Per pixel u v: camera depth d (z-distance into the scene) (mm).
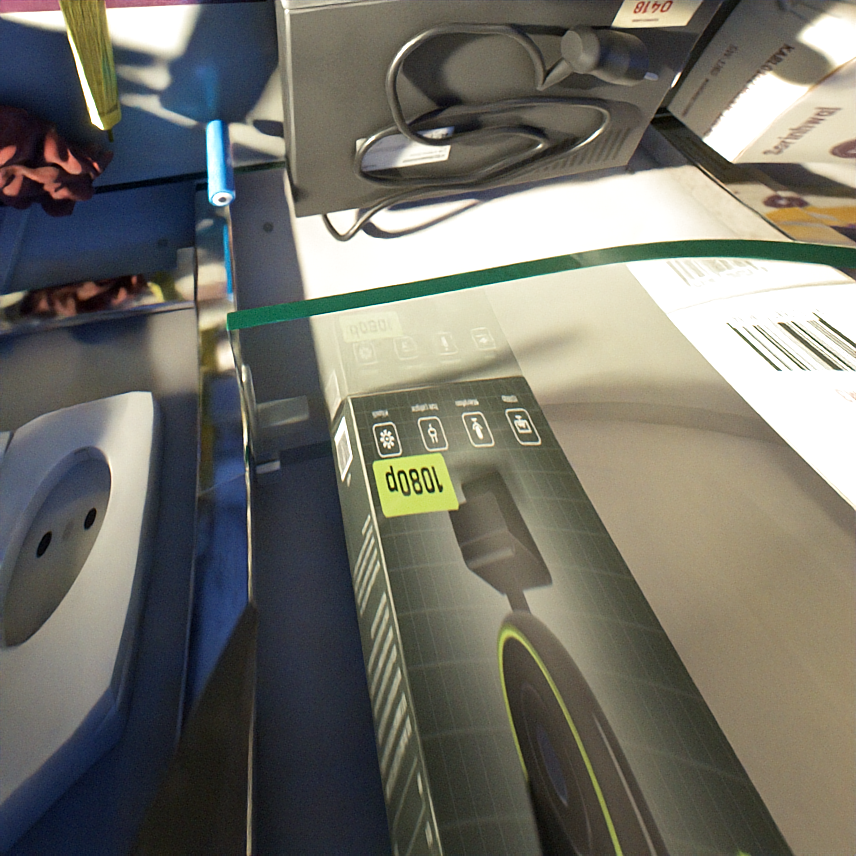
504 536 240
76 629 263
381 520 234
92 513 292
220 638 265
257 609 73
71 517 293
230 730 65
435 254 426
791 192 443
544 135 383
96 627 262
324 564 296
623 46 311
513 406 272
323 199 397
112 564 270
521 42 314
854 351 231
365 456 248
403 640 220
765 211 422
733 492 331
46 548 288
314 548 299
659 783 224
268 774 273
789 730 296
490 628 226
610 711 226
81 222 459
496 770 214
